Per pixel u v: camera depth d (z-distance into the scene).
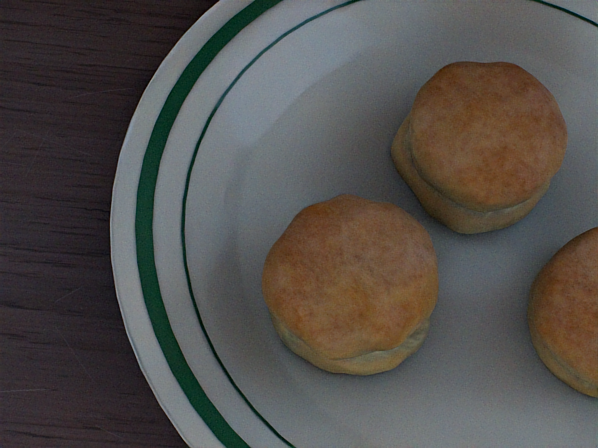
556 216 0.454
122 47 0.480
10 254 0.439
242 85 0.458
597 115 0.474
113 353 0.427
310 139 0.460
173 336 0.407
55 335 0.428
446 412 0.419
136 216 0.423
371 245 0.400
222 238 0.436
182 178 0.437
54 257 0.440
